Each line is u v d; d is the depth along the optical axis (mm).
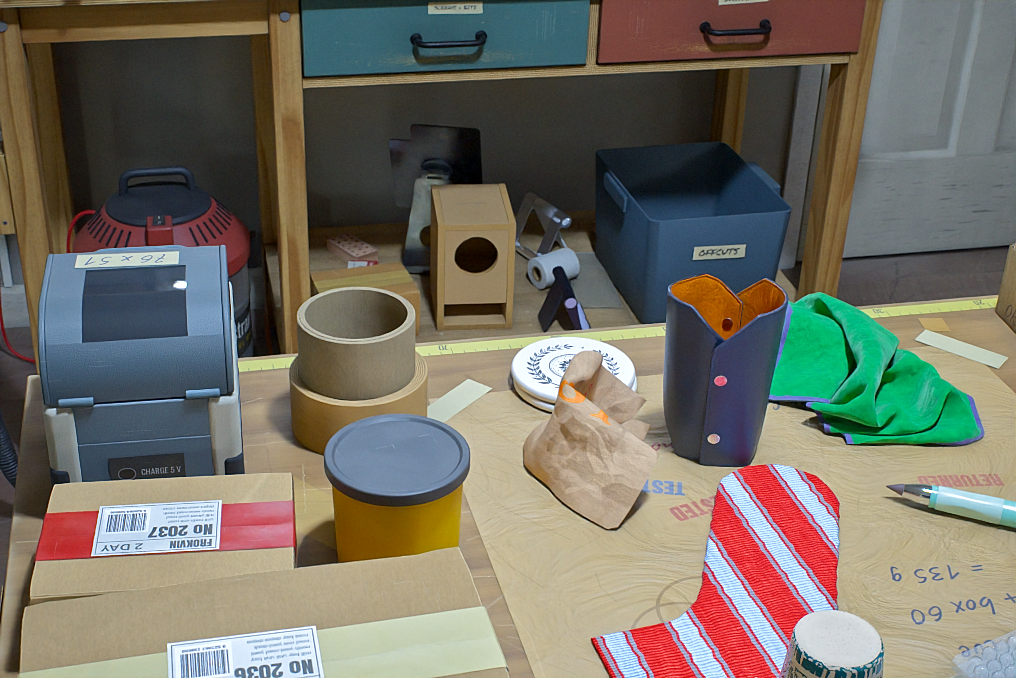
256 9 2178
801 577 984
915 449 1129
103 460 1001
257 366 1205
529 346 1215
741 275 2650
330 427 1082
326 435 1087
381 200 3026
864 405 1121
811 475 1088
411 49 2239
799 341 1213
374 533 935
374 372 1067
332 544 1005
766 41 2363
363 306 1129
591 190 3121
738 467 1100
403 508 923
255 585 803
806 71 3079
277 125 2260
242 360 1213
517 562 994
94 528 918
